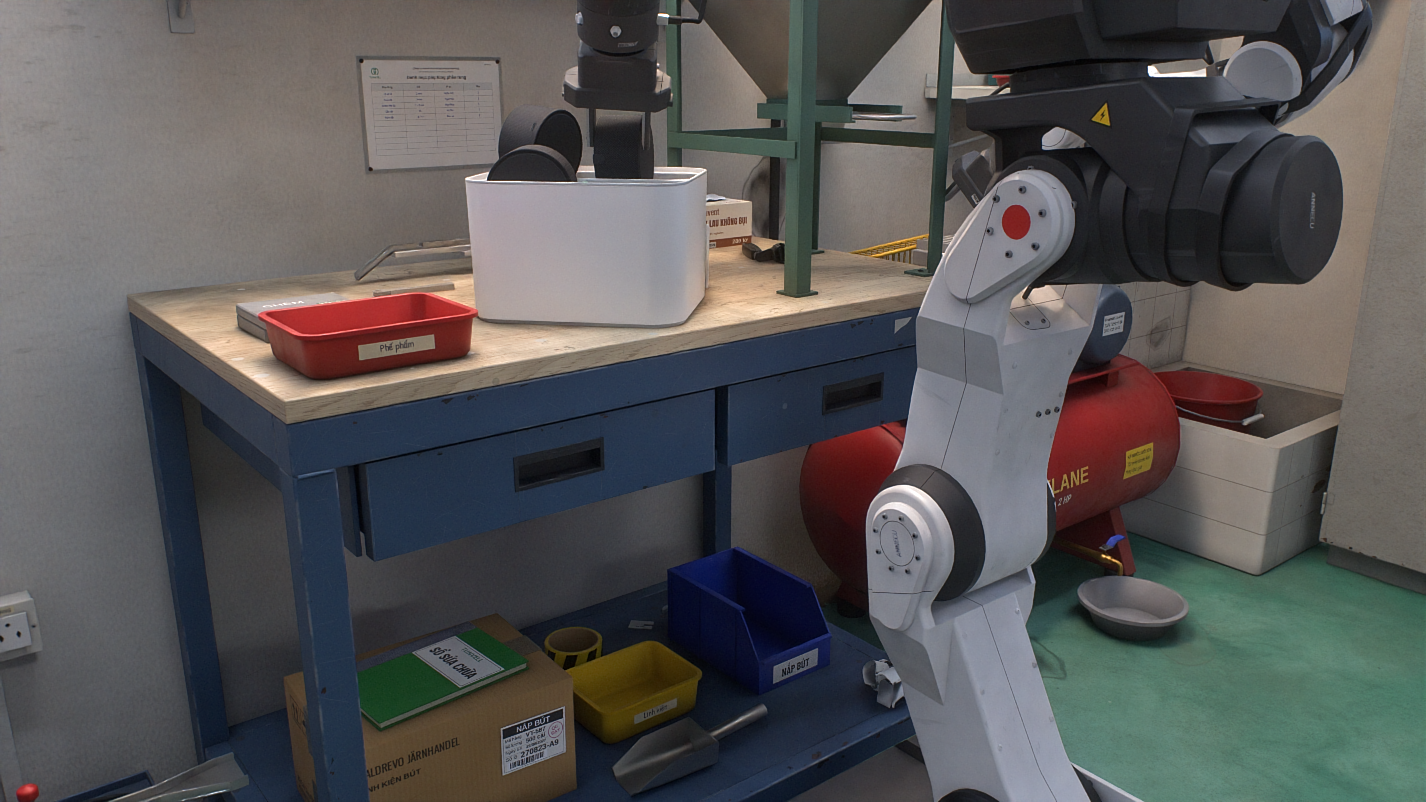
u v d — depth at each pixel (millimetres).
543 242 1220
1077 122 929
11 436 1381
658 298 1223
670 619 1859
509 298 1245
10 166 1317
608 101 1249
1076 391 2269
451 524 1101
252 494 1585
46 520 1427
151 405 1425
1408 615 2304
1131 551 2607
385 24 1550
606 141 1291
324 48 1507
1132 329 2917
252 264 1513
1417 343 2281
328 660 1046
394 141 1594
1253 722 1925
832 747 1576
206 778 1169
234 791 1477
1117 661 2123
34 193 1338
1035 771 1170
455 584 1827
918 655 1166
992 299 1011
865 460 1982
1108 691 2020
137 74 1376
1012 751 1159
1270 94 1085
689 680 1634
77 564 1462
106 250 1399
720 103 1937
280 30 1467
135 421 1466
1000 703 1166
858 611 2286
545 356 1118
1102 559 2273
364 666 1432
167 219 1435
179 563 1492
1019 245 967
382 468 1042
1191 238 880
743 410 1309
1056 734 1201
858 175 2183
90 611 1486
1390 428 2350
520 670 1443
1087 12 872
